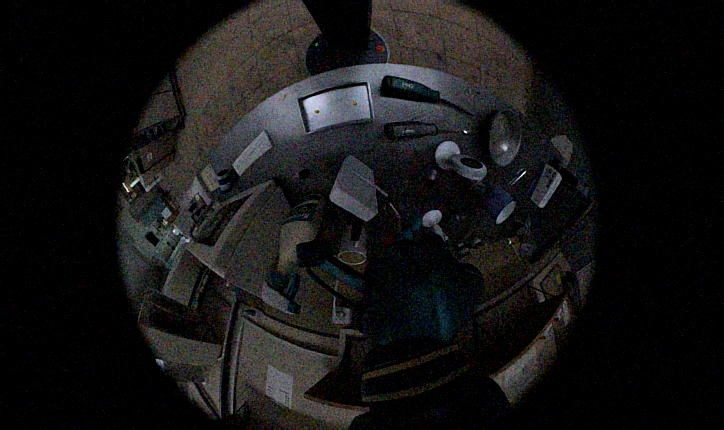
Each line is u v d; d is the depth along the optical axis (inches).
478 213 12.25
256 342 11.11
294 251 8.26
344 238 13.80
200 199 11.44
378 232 15.97
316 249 3.30
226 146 6.76
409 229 6.47
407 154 8.73
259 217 8.01
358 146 8.63
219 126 21.18
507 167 6.38
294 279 6.58
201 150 24.84
